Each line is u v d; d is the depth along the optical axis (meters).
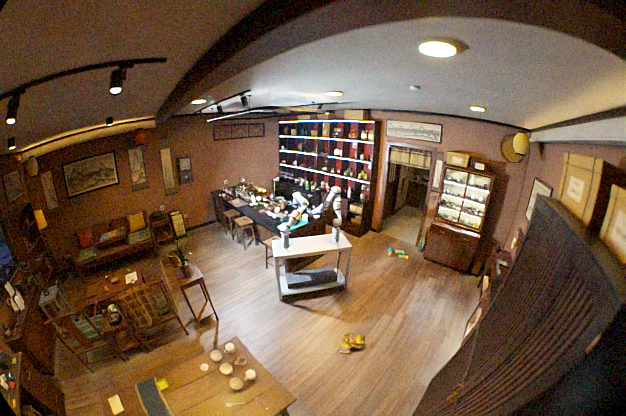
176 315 1.780
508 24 0.312
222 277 3.083
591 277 0.160
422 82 1.416
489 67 0.722
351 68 1.315
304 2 0.412
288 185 5.579
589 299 0.142
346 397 1.409
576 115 0.619
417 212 5.863
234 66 0.865
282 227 2.522
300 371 1.707
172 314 1.773
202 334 1.996
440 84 1.351
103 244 2.470
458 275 3.053
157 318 1.588
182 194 4.166
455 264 3.120
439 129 3.180
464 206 3.172
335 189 2.638
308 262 3.524
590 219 0.279
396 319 2.354
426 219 3.786
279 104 3.659
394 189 5.391
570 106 0.571
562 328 0.205
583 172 0.343
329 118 4.556
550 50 0.282
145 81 1.046
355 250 4.001
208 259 3.506
